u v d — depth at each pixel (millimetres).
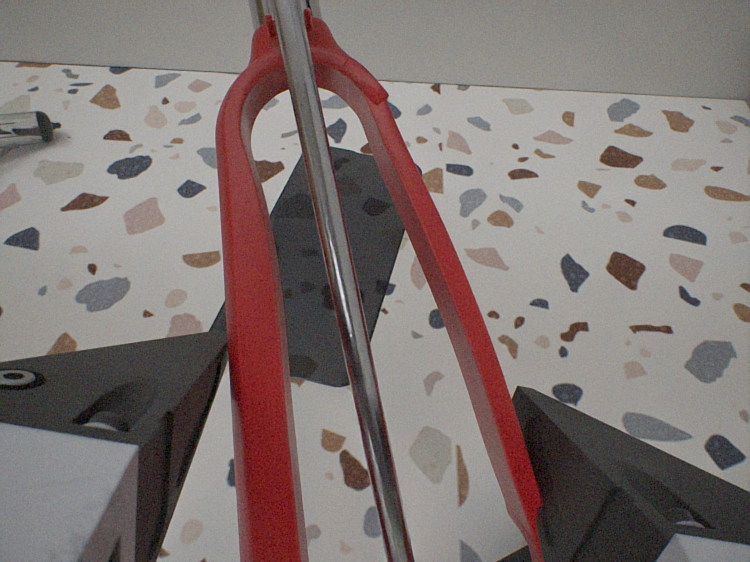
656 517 82
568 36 331
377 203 291
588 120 341
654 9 316
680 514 84
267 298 118
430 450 212
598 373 234
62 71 359
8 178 297
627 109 349
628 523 87
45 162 305
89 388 86
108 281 257
